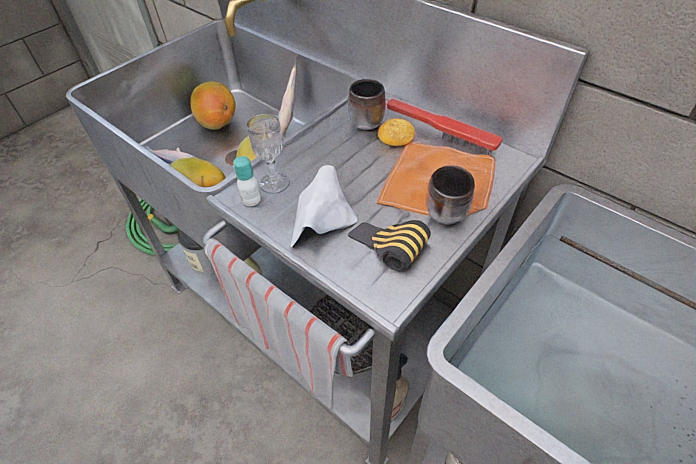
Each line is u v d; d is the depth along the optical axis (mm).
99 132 1096
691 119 742
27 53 2276
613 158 855
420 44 960
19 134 2398
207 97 1296
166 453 1373
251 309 875
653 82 736
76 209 2037
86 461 1365
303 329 745
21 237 1939
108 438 1405
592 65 782
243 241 1033
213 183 1107
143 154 971
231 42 1386
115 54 2148
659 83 732
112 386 1511
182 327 1645
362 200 872
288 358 918
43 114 2470
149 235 1541
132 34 1903
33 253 1881
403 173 910
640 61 731
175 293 1739
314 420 1425
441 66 958
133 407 1465
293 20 1170
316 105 1297
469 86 942
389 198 871
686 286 875
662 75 722
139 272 1806
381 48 1035
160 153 1291
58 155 2280
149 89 1286
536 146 923
